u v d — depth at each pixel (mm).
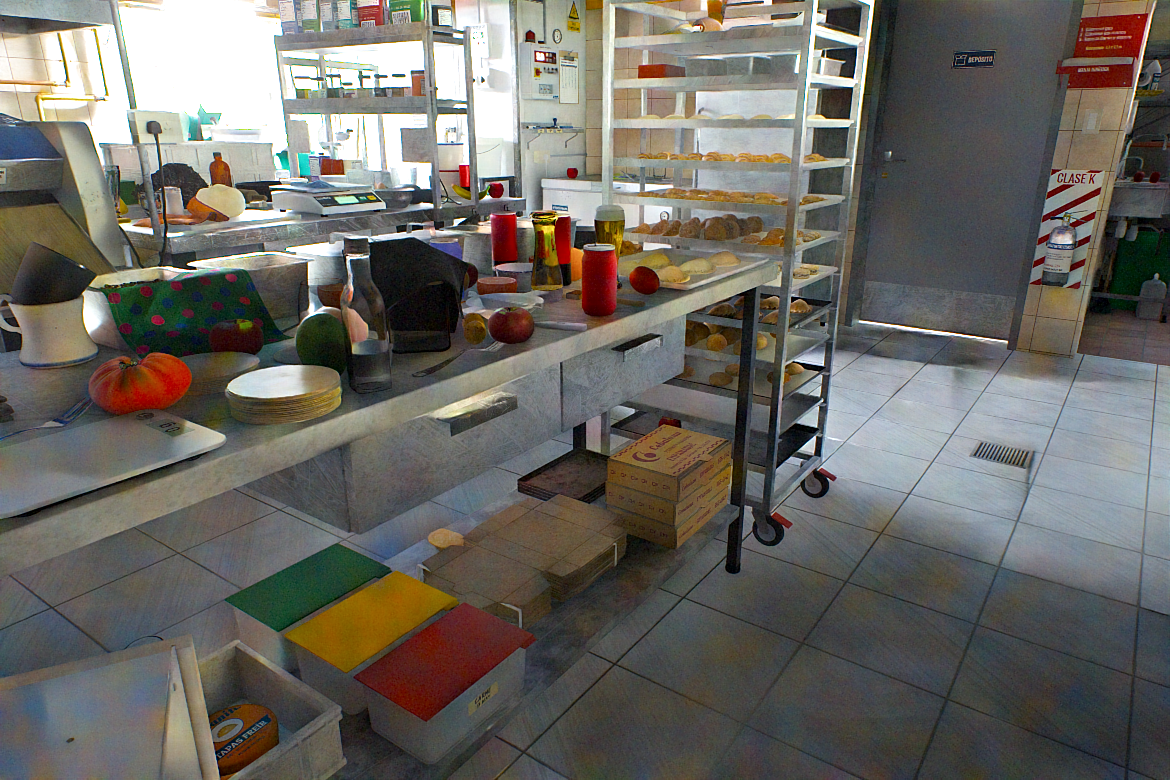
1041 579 2239
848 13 4176
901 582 2216
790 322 2302
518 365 1201
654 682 1819
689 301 1625
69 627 2011
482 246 1794
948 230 4667
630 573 1854
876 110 4573
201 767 692
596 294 1418
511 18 4951
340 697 1410
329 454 1004
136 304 1167
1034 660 1898
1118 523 2551
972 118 4438
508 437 1234
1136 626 2033
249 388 934
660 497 1945
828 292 4817
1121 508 2651
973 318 4718
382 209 3154
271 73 6121
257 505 2651
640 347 1460
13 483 725
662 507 1940
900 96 4621
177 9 5511
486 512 2142
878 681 1823
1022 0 4158
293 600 1550
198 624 2023
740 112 4312
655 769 1572
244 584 2197
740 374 2065
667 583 2206
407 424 1050
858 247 4846
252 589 1586
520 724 1688
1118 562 2324
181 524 2525
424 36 3035
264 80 6094
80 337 1139
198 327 1208
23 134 2354
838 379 3978
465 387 1112
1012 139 4353
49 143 2378
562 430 1358
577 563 1778
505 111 5183
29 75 4922
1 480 731
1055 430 3323
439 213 3262
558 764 1584
